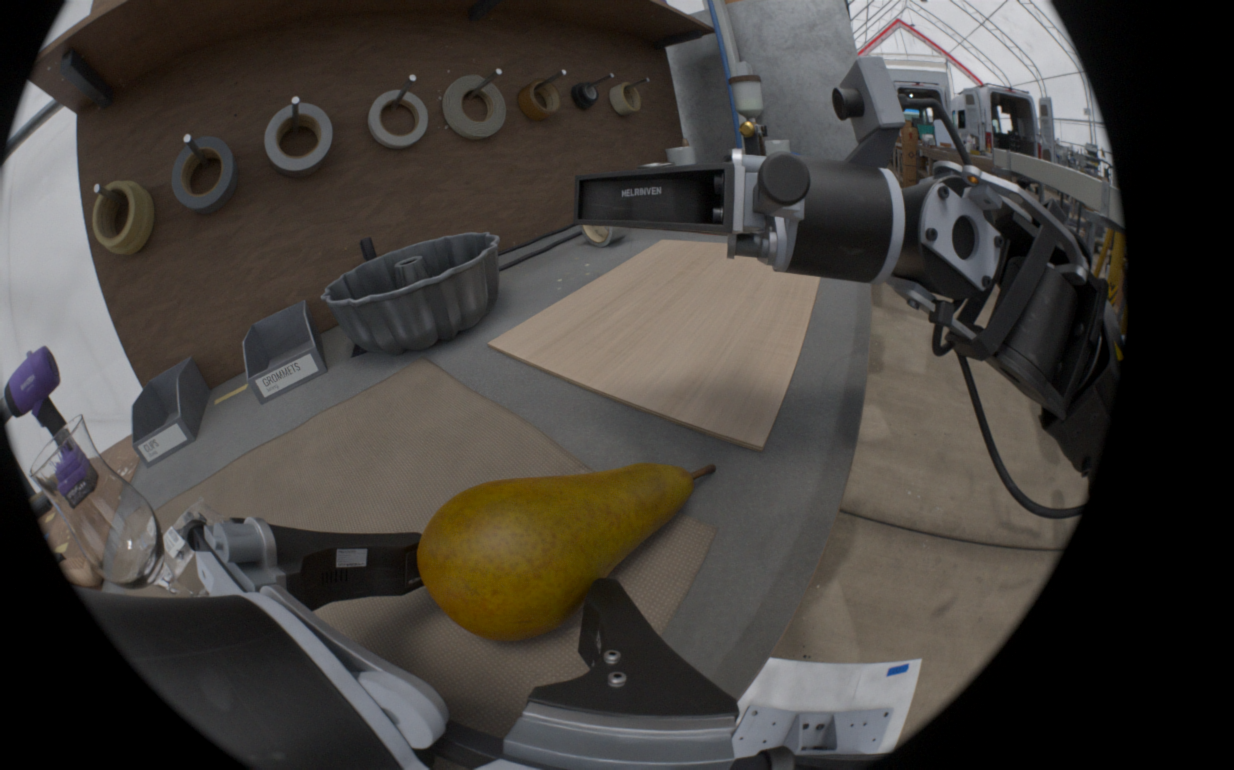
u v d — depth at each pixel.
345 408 0.313
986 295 0.090
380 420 0.289
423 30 0.577
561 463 0.214
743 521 0.142
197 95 0.309
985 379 0.740
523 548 0.094
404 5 0.515
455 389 0.321
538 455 0.224
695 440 0.208
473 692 0.077
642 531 0.122
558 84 0.845
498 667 0.091
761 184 0.070
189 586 0.084
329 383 0.373
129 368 0.427
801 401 0.207
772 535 0.128
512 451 0.233
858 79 0.102
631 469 0.147
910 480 0.650
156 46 0.183
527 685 0.082
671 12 0.805
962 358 0.095
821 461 0.156
